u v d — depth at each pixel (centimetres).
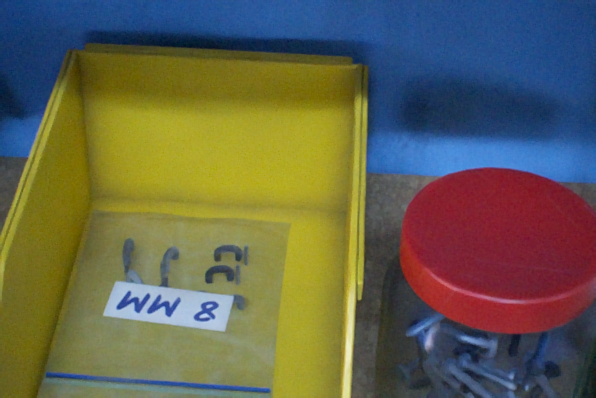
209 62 46.7
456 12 48.7
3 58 50.9
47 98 52.2
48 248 43.7
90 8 49.2
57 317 45.9
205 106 48.0
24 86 51.8
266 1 48.7
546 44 49.5
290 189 50.5
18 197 40.2
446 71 50.6
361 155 42.4
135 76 47.3
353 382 44.5
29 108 52.6
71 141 46.6
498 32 49.2
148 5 49.0
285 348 45.3
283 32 49.6
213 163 49.9
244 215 50.8
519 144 52.9
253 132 48.7
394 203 52.1
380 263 49.3
